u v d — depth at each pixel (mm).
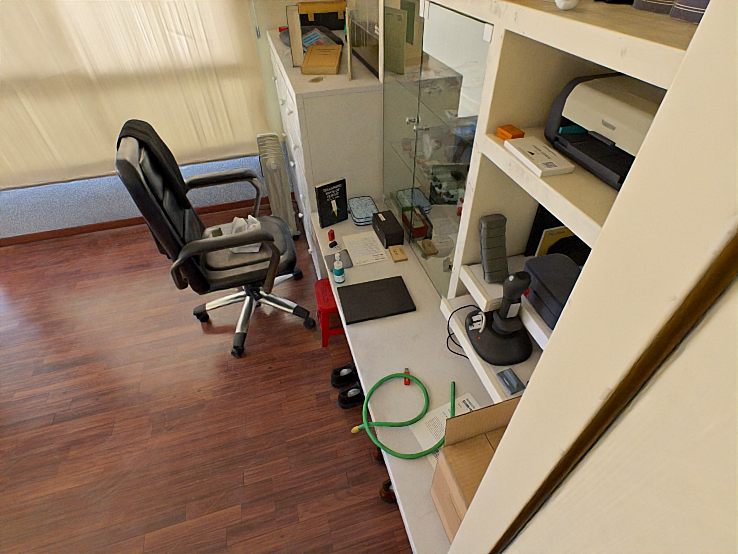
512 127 893
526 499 226
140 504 1528
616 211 125
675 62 476
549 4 716
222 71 2425
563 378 170
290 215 2589
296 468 1620
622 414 141
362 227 1771
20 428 1766
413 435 1057
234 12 2248
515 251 1228
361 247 1660
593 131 729
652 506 136
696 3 563
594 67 884
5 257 2675
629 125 662
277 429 1745
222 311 2277
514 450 228
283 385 1909
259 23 2346
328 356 2032
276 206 2518
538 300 1026
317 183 1780
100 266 2591
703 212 100
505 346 1078
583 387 158
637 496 142
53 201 2672
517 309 1044
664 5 618
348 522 1472
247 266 1841
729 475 107
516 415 217
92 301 2352
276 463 1636
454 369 1209
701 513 118
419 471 988
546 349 177
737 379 100
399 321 1356
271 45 2219
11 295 2400
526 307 1061
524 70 841
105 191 2724
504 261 1105
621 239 126
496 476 261
